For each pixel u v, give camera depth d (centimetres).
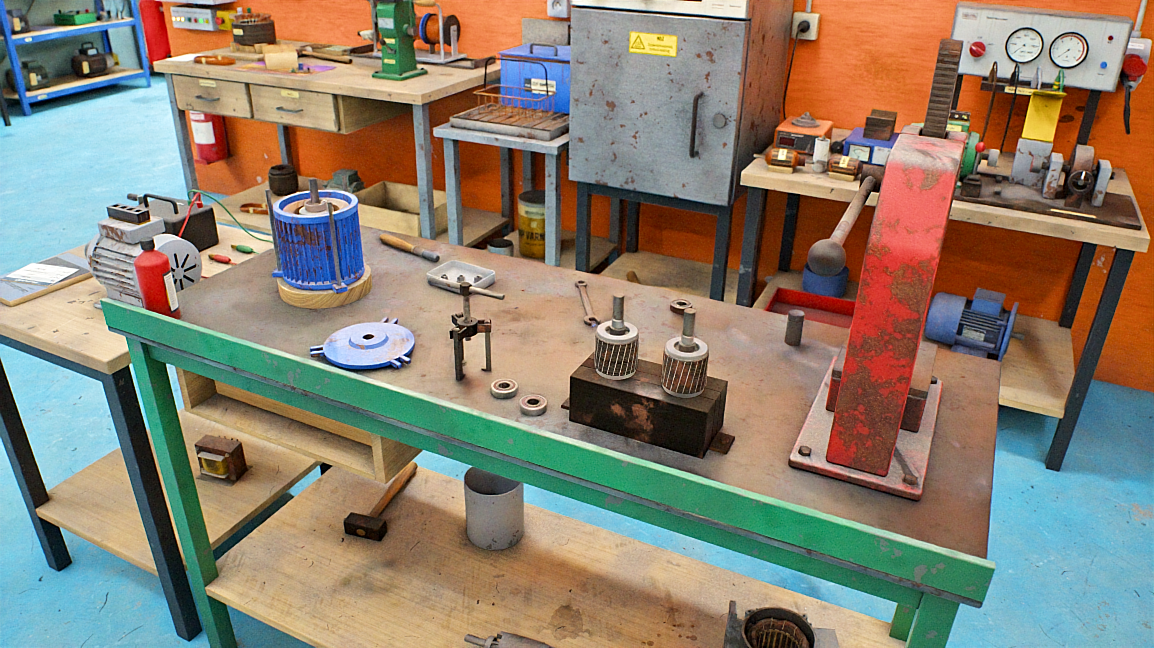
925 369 117.5
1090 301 283.6
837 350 139.6
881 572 94.0
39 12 643.8
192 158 362.2
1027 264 288.0
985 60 246.1
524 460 111.6
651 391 113.1
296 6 380.1
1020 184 238.8
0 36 595.7
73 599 194.4
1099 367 291.1
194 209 190.6
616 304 112.6
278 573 174.2
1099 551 214.9
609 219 354.5
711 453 113.5
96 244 163.6
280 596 168.5
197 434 221.2
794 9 287.5
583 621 164.5
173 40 423.1
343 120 313.5
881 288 97.3
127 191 457.3
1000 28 240.8
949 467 111.3
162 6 429.9
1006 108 270.9
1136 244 208.6
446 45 354.2
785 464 111.5
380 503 190.9
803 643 142.9
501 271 165.8
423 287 158.7
